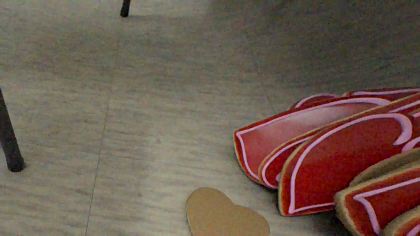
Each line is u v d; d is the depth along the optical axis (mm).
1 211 316
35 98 474
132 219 318
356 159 306
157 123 444
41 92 488
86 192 341
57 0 788
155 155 393
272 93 509
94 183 352
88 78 530
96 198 336
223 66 579
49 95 483
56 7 759
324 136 298
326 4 671
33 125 424
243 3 746
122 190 346
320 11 660
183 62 592
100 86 512
